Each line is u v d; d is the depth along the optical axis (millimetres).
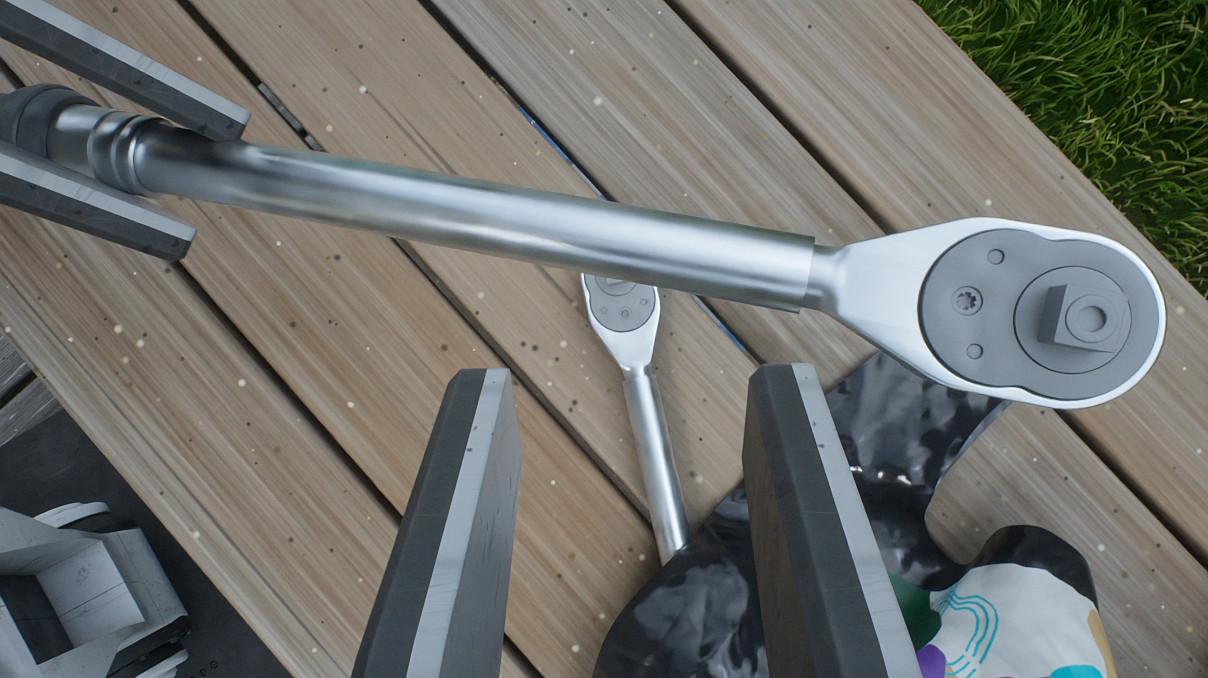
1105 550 366
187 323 384
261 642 928
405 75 388
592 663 369
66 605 732
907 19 383
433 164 385
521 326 379
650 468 356
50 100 186
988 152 378
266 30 391
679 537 353
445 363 379
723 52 388
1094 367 145
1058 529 367
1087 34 1110
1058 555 323
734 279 159
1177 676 362
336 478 377
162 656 802
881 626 80
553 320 379
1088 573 328
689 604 332
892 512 363
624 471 374
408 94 387
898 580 361
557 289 380
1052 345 147
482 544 100
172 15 392
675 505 354
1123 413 369
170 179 183
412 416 378
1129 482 374
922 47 382
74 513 804
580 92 384
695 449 374
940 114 380
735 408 374
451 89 387
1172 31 1116
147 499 379
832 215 378
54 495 944
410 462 377
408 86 387
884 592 83
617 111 383
